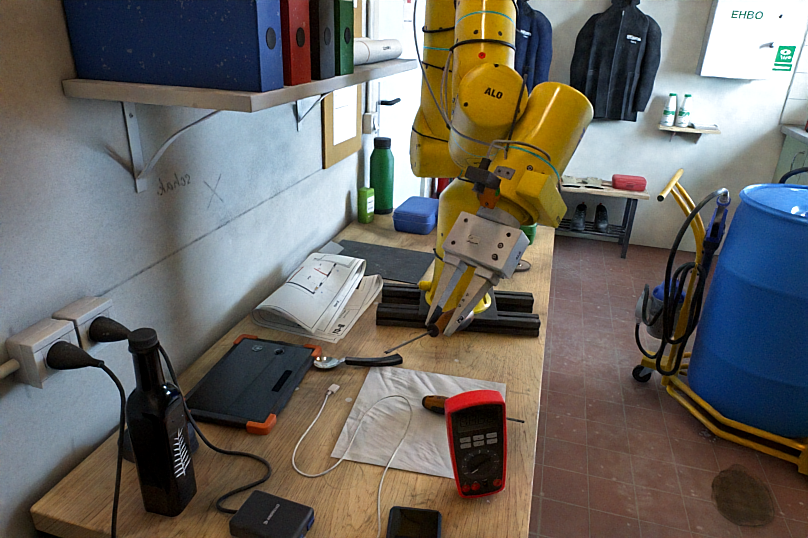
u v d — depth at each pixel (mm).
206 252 1163
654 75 3522
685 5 3405
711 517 1794
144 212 965
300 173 1545
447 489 867
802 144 3267
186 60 735
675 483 1922
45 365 757
